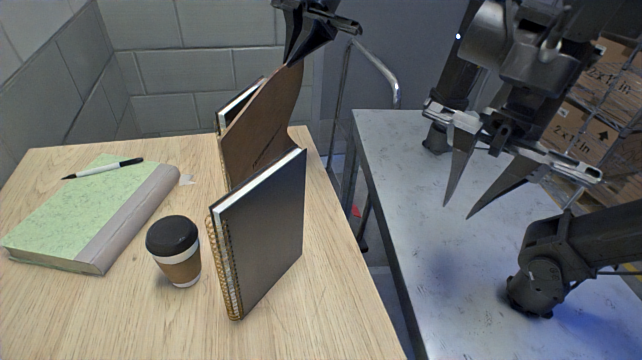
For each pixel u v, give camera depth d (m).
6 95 0.682
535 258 0.417
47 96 0.834
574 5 0.277
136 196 0.573
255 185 0.352
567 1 0.283
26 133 0.731
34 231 0.505
